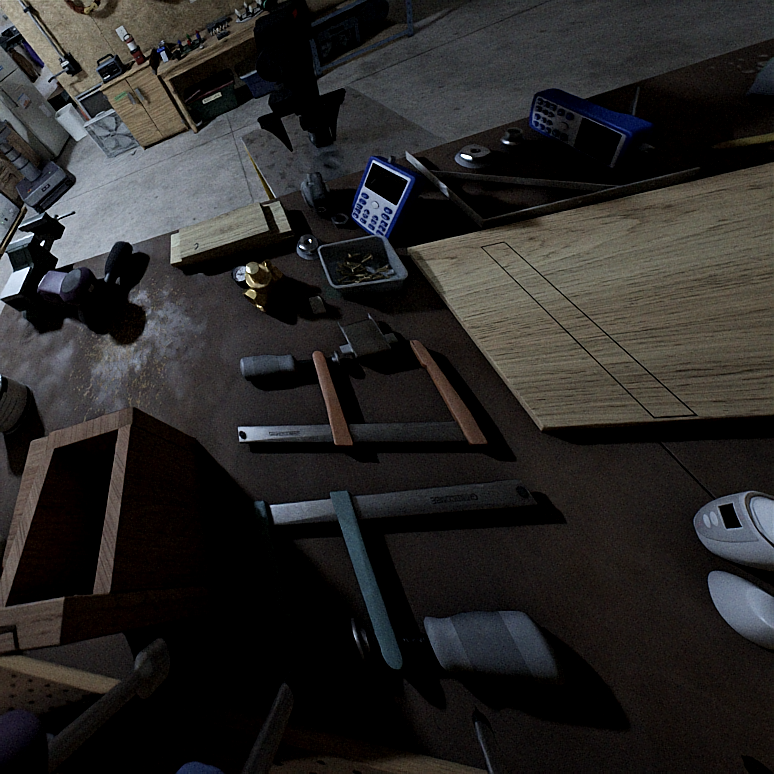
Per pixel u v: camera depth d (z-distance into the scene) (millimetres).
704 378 296
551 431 326
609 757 218
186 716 278
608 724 225
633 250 381
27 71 5596
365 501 344
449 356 405
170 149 2968
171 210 2272
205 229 717
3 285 2656
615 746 220
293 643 298
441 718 253
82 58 3073
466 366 391
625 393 311
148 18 2813
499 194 516
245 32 2337
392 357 432
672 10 1494
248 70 2720
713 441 281
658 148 456
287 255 625
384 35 2447
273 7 756
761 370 285
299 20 739
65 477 379
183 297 674
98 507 400
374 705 270
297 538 357
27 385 703
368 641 283
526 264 420
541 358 354
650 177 437
